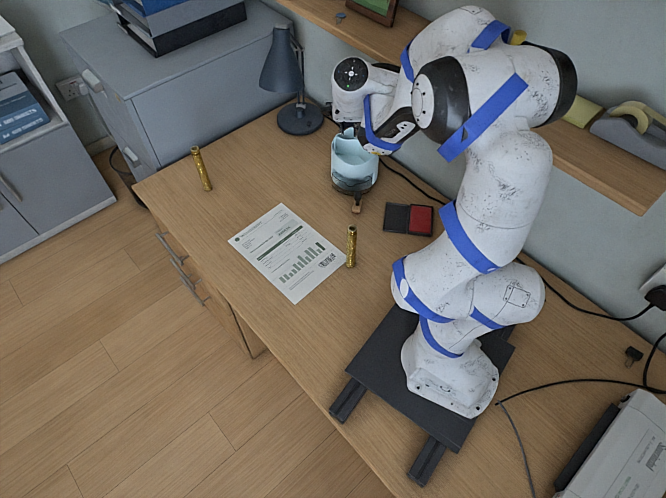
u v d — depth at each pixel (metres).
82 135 2.460
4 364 1.836
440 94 0.531
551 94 0.553
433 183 1.427
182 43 1.384
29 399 1.752
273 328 1.126
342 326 1.129
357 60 0.875
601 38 0.821
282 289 1.192
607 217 1.018
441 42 0.607
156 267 2.113
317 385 1.041
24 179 1.932
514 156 0.528
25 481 1.583
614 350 1.088
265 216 1.341
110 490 1.565
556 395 1.025
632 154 0.806
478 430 0.981
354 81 0.875
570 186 1.047
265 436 1.668
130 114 1.292
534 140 0.537
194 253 1.263
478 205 0.578
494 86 0.531
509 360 1.075
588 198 1.028
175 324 1.939
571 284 1.218
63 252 2.167
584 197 1.035
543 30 0.893
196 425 1.692
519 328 1.124
